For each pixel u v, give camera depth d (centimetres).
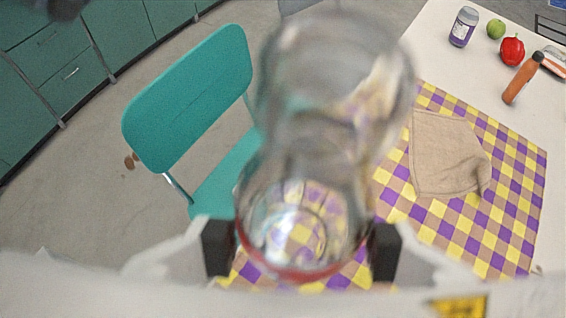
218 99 76.4
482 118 64.0
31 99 127.0
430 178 55.2
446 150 58.7
